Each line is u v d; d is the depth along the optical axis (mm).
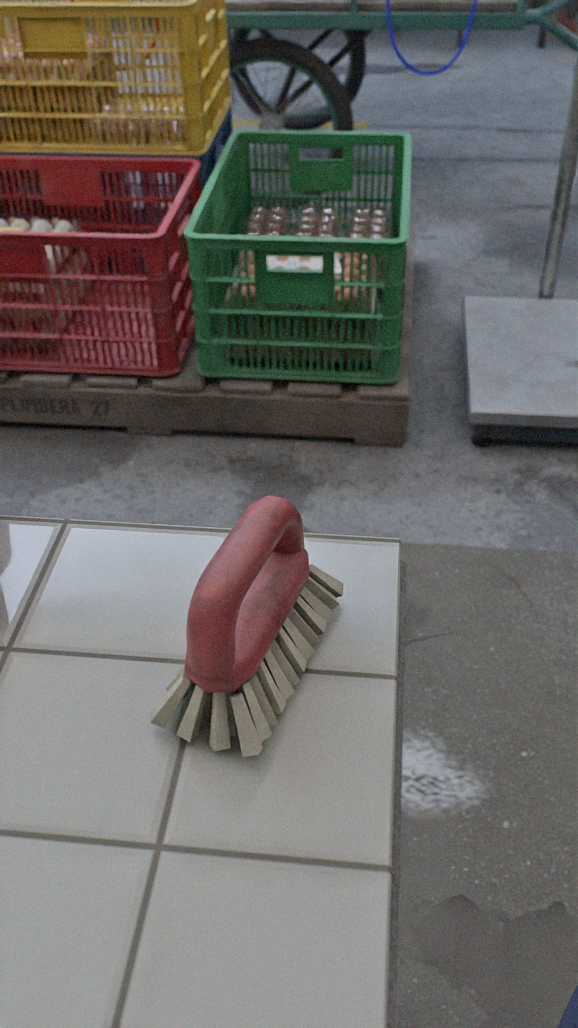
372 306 1859
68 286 1830
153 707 429
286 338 1879
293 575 447
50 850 386
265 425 1954
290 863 379
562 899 1188
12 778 413
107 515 1804
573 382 1945
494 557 1682
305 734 428
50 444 1990
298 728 431
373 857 381
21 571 516
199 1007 337
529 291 2483
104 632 479
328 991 340
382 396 1880
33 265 1810
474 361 2018
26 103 2044
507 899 1190
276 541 421
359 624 480
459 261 2632
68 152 2092
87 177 2091
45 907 367
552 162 3214
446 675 1474
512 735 1384
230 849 385
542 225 2810
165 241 1773
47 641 476
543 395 1910
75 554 526
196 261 1768
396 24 2491
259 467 1912
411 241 2432
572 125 1990
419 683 1463
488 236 2757
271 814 397
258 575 446
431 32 4631
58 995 341
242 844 386
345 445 1964
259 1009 336
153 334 2056
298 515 443
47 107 2045
